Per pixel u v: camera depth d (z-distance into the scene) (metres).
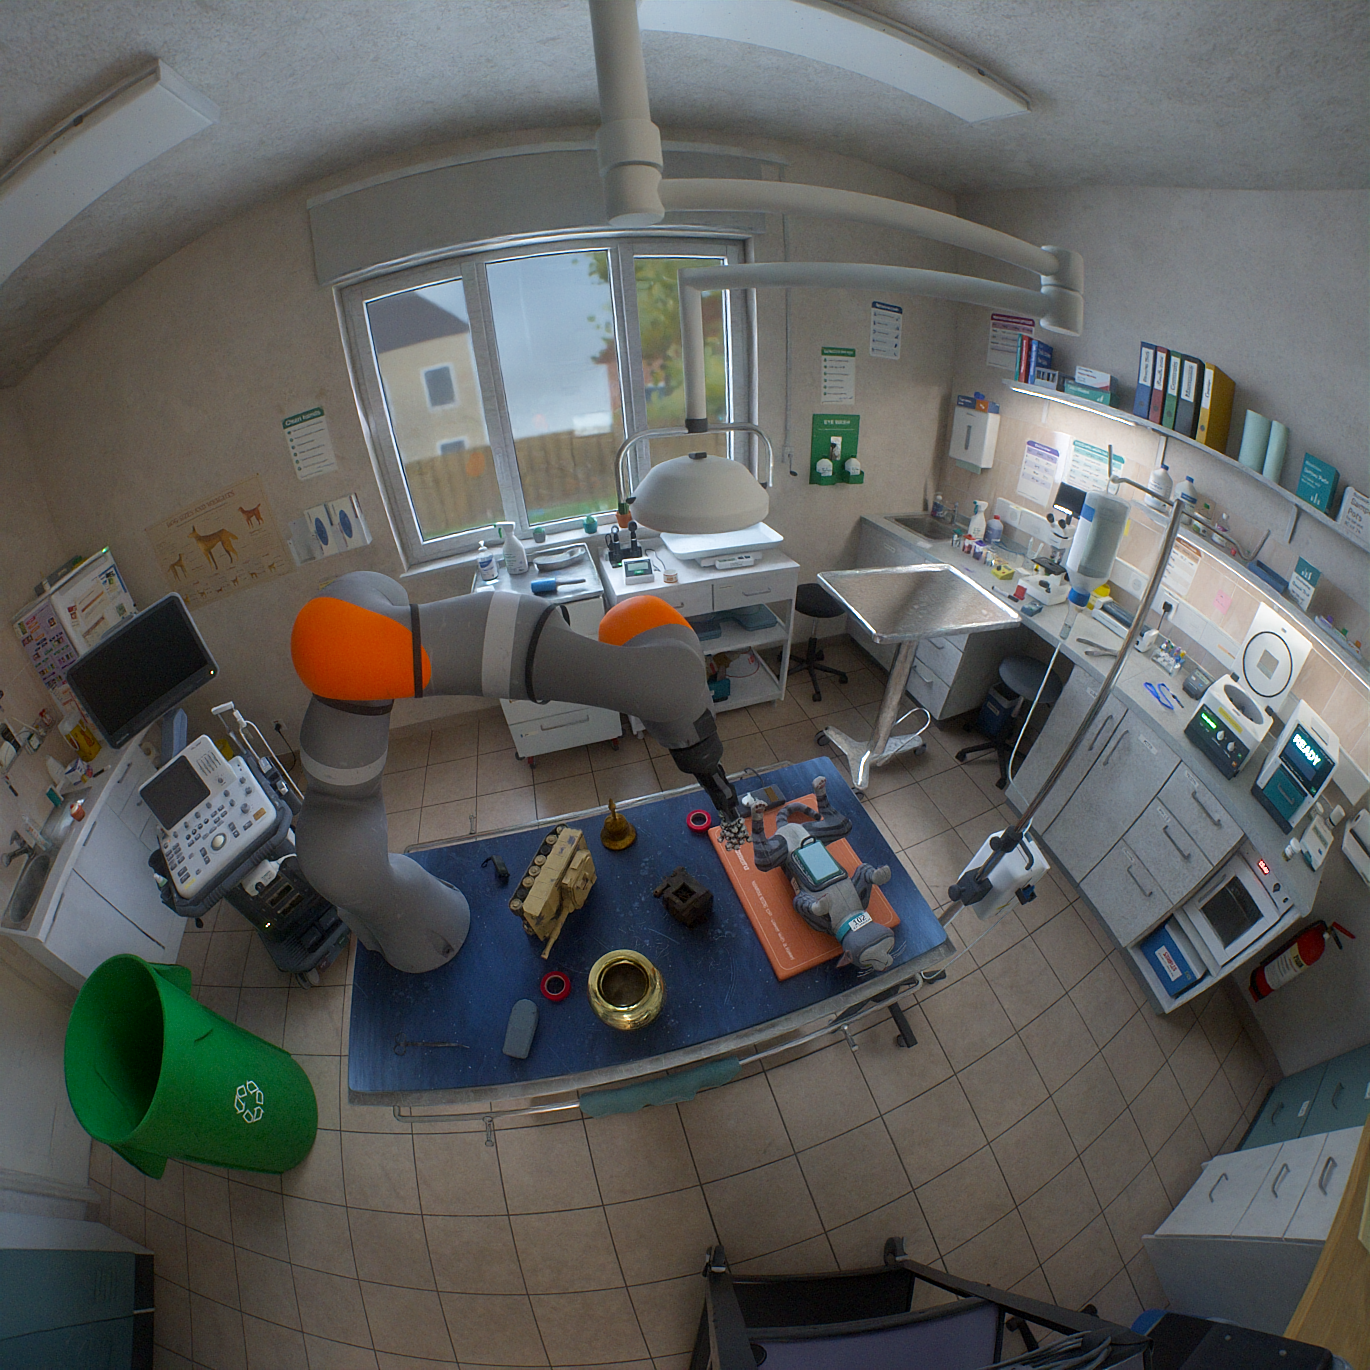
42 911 0.677
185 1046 0.646
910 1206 0.747
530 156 1.054
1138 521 1.260
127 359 0.950
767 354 1.830
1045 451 1.631
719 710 2.489
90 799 1.137
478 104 0.728
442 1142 1.033
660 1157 1.018
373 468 1.742
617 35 0.126
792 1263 0.682
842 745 2.171
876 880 0.786
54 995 0.703
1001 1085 0.976
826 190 0.230
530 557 2.197
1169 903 0.924
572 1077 0.734
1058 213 0.852
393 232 1.126
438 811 2.169
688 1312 0.579
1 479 0.678
